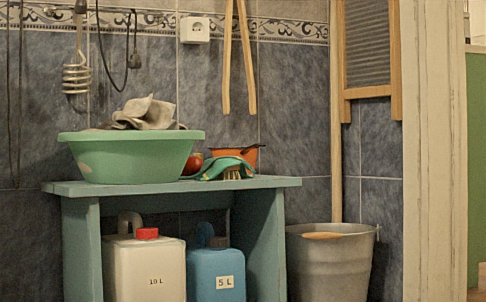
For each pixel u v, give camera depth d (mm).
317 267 1869
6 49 1732
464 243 1942
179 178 1794
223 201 1976
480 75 2303
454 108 1902
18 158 1509
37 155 1774
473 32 4387
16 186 1556
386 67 1975
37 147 1774
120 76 1880
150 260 1633
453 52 1899
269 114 2103
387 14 1965
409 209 1921
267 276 1844
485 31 4298
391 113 1948
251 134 2074
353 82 2109
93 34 1842
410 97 1908
